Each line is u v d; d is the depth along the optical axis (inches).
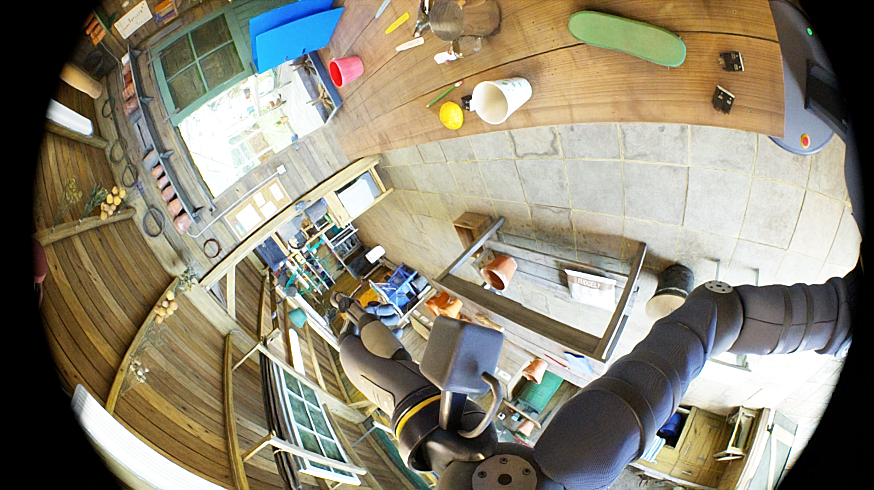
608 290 48.06
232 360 70.08
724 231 29.56
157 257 55.20
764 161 17.25
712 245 33.06
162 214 55.41
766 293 4.57
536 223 71.46
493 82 14.69
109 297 19.84
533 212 69.66
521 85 16.16
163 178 52.36
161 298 43.63
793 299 3.05
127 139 37.65
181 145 58.43
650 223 43.70
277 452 35.29
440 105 25.28
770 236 20.07
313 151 97.82
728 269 31.17
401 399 5.93
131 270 35.01
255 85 110.14
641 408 3.77
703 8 4.76
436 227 122.47
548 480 2.90
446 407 3.90
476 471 3.26
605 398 4.39
